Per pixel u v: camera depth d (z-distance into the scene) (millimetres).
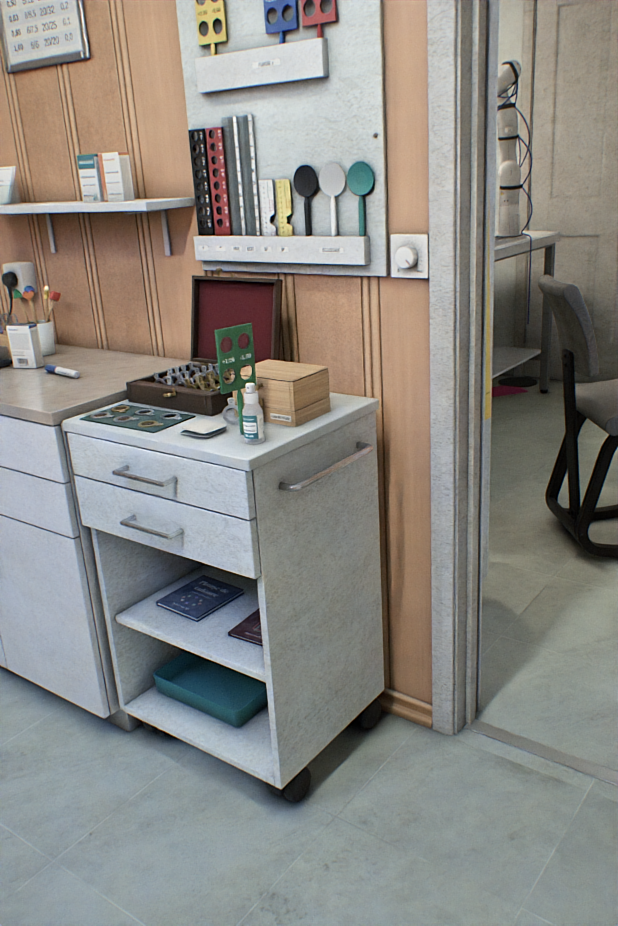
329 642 1692
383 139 1535
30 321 2181
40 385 1861
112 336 2191
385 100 1521
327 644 1687
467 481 1722
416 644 1890
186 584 1921
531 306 4706
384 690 1986
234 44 1662
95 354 2151
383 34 1481
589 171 4296
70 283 2226
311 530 1572
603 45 4076
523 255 4626
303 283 1762
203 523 1492
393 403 1720
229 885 1537
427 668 1893
